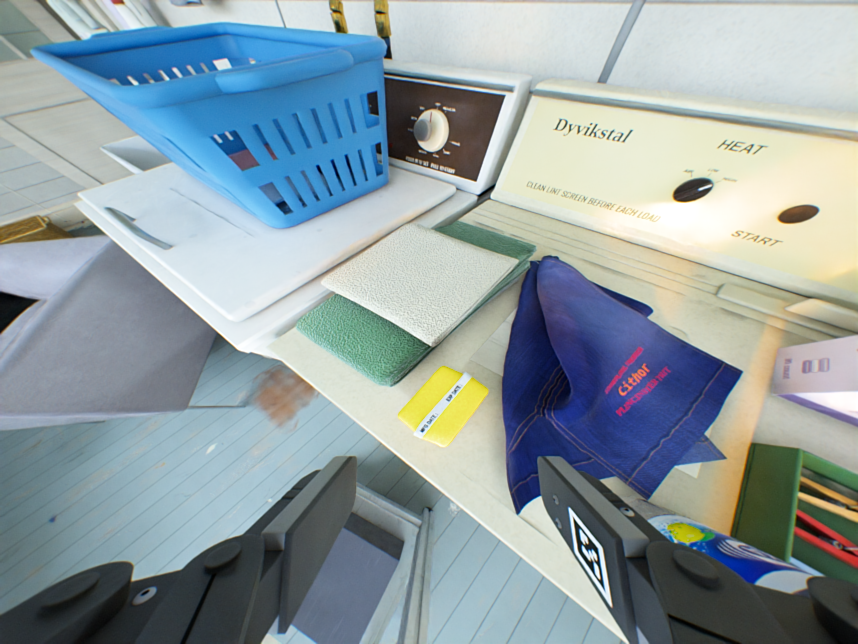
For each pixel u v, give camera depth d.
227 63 0.866
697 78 0.342
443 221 0.442
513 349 0.269
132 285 0.728
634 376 0.246
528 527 0.196
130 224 0.352
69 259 0.731
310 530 0.054
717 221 0.313
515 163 0.400
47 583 0.799
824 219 0.266
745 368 0.262
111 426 1.072
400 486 0.912
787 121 0.240
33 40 1.383
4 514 0.908
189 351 0.864
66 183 1.785
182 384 0.822
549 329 0.270
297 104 0.268
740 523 0.188
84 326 0.613
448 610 0.735
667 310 0.306
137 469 0.975
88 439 1.045
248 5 0.634
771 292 0.316
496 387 0.260
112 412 0.638
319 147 0.319
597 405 0.220
